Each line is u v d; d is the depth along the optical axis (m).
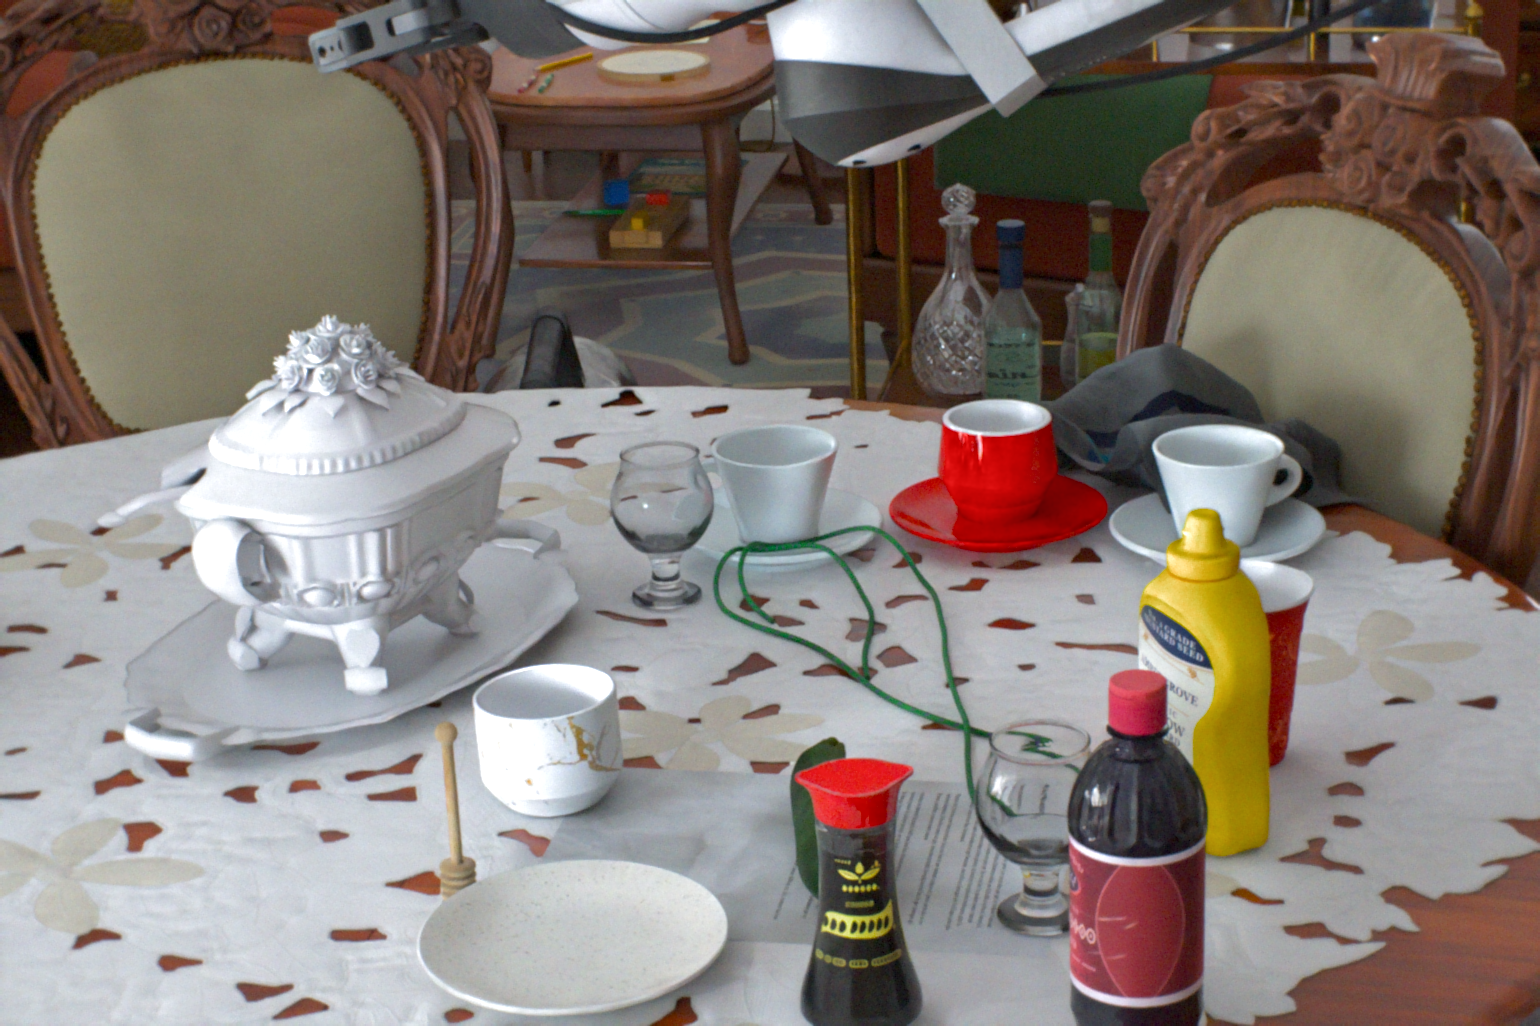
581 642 2.122
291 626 2.068
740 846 1.828
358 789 1.919
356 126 3.154
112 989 1.695
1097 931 1.566
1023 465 2.233
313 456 1.982
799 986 1.672
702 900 1.728
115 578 2.264
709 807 1.878
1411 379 2.348
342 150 3.150
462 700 2.039
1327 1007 1.633
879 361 5.232
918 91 1.641
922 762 1.927
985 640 2.101
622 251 5.345
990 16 1.640
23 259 3.077
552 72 5.269
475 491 2.062
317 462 1.978
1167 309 2.684
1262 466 2.180
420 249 3.188
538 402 2.595
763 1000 1.659
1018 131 4.564
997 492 2.235
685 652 2.100
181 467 2.028
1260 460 2.235
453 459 2.025
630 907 1.742
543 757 1.843
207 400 3.135
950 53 1.647
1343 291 2.433
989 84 1.647
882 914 1.600
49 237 3.081
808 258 5.826
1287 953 1.687
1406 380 2.353
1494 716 1.960
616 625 2.148
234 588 1.969
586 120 5.082
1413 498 2.341
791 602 2.176
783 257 5.838
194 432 2.550
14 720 2.034
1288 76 4.390
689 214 5.554
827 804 1.578
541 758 1.843
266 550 1.980
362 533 1.980
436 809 1.889
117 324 3.102
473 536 2.070
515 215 6.185
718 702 2.022
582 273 5.786
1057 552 2.246
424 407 2.044
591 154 6.647
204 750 1.938
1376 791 1.867
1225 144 2.581
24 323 4.968
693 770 1.927
